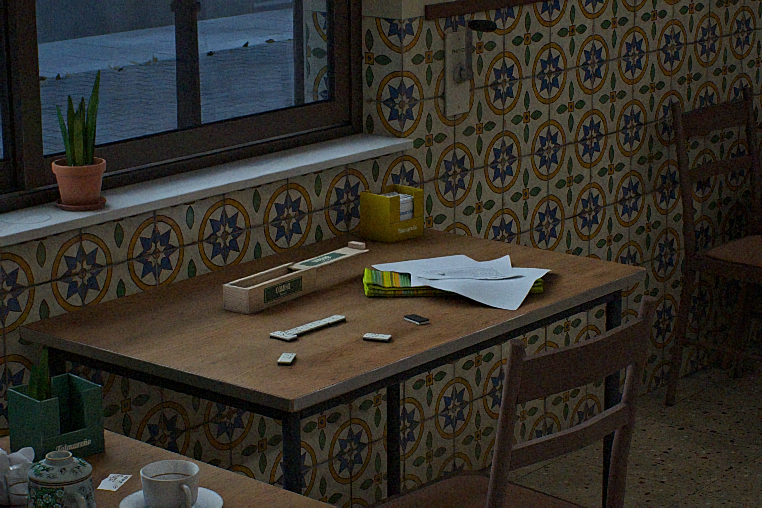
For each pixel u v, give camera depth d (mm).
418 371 3443
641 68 5195
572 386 3096
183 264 3930
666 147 5362
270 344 3426
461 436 4798
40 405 2790
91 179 3691
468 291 3676
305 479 4344
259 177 4018
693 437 5122
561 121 4932
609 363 3160
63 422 2932
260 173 4039
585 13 4942
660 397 5454
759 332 5973
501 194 4773
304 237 4213
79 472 2512
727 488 4753
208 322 3568
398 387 4388
